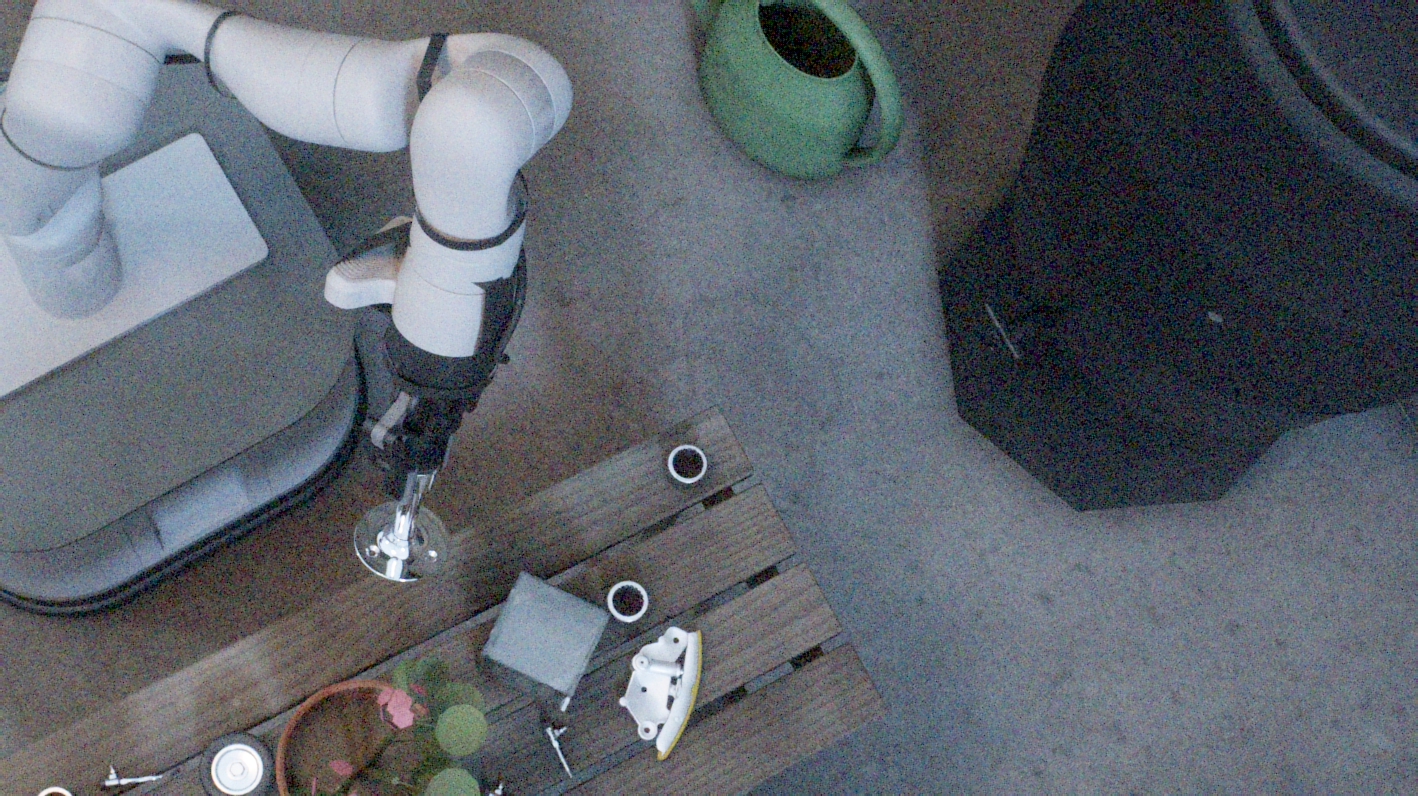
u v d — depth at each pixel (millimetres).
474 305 1406
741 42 2441
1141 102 1808
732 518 1888
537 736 1818
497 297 1408
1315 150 1656
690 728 1835
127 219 2154
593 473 1883
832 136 2470
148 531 2193
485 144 1295
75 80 1422
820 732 1848
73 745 1769
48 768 1761
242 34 1388
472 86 1296
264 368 2141
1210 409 2090
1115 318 2013
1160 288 1921
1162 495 2502
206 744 1782
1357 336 1816
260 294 2161
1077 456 2425
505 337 1438
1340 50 1614
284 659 1809
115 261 2088
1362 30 1618
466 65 1320
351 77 1344
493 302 1406
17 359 2103
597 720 1827
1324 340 1847
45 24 1433
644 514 1879
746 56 2440
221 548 2374
